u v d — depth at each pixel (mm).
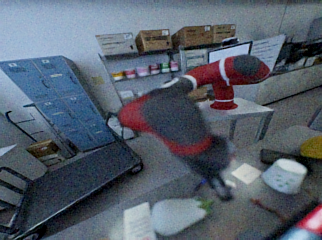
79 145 1831
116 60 1852
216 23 2162
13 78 1213
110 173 1120
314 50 2955
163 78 2286
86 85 1744
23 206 936
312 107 2164
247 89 2314
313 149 355
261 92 2205
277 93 2436
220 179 241
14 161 1210
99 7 1506
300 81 2554
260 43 2353
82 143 1834
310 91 2952
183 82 370
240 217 287
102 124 1808
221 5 2045
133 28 1739
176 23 1918
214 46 2238
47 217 825
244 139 1618
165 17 1823
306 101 2444
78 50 1628
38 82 1300
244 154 472
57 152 1719
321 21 2951
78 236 303
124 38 1426
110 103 2135
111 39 1390
